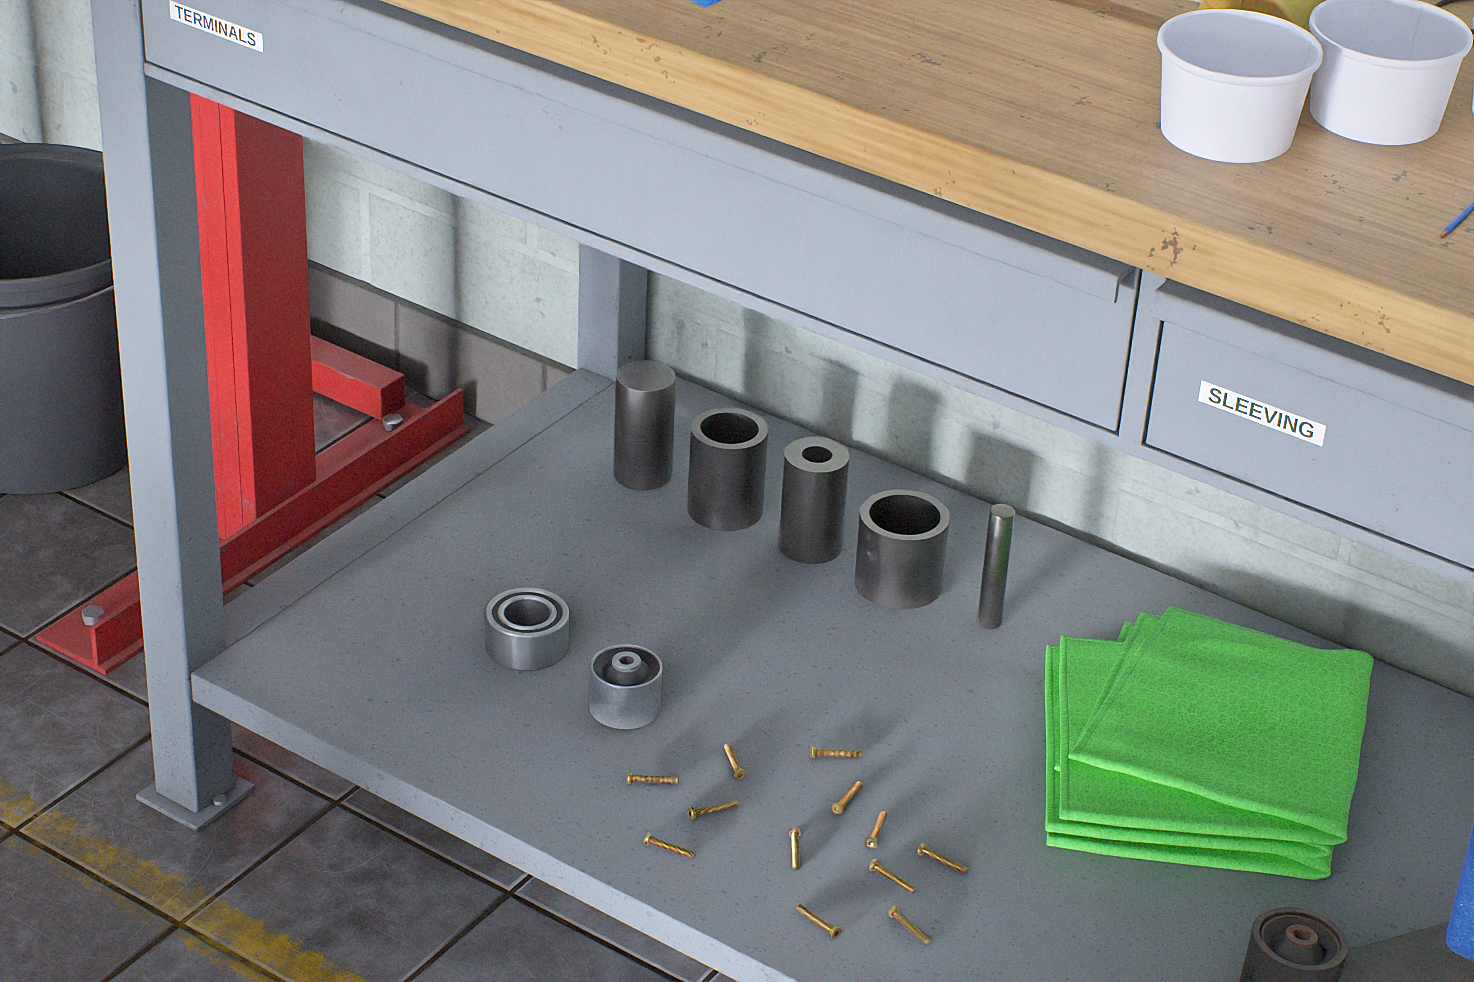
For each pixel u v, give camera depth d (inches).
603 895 87.89
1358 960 84.75
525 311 116.74
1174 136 66.20
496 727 93.73
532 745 93.04
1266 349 63.89
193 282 88.33
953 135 66.22
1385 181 65.33
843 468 100.59
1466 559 64.44
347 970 92.97
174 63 82.15
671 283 111.36
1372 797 92.89
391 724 93.59
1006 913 87.40
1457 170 65.97
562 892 96.59
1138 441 68.28
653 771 92.24
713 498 103.09
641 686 92.95
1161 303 64.97
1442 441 63.44
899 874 88.66
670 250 74.26
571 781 91.62
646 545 102.79
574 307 115.02
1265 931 84.57
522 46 72.34
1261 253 62.48
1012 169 65.31
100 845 97.44
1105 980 85.15
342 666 96.04
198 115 102.07
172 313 88.01
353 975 92.79
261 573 110.98
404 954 93.72
